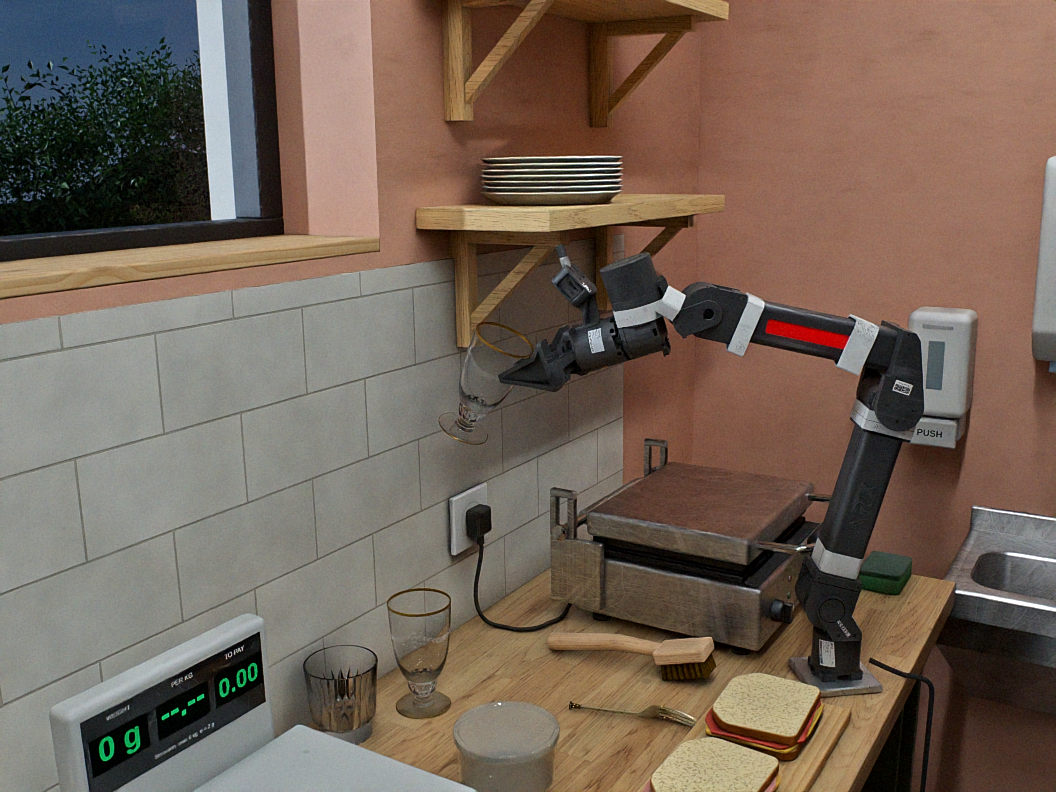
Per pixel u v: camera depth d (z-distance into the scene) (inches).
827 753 44.41
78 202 227.03
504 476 60.84
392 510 52.05
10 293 33.72
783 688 47.19
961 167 71.23
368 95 48.24
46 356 34.76
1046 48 66.95
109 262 38.34
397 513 52.42
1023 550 71.10
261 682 40.33
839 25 73.68
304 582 47.01
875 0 72.04
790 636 56.54
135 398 38.08
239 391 42.46
